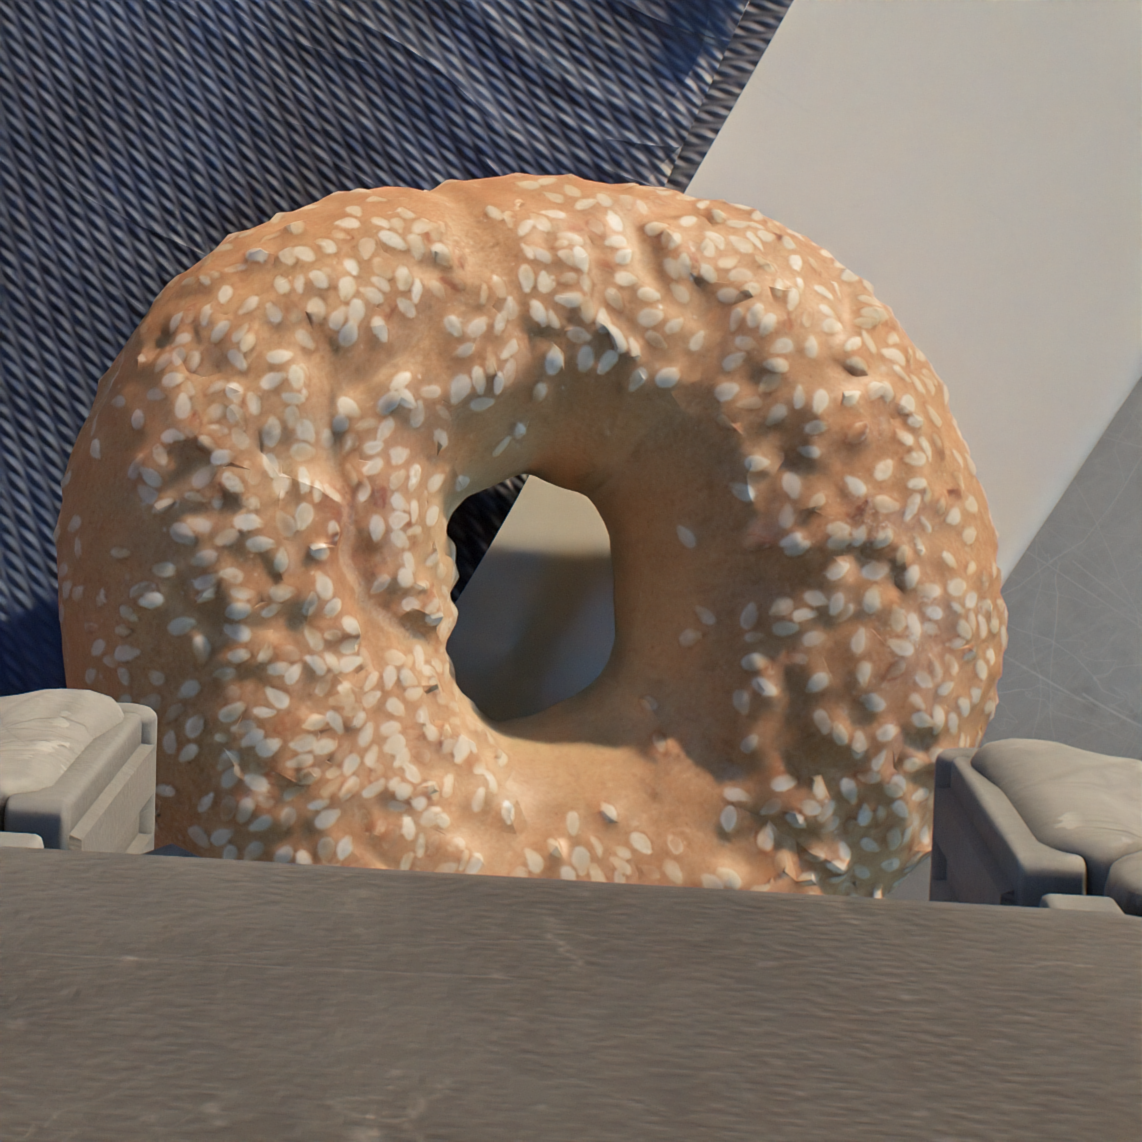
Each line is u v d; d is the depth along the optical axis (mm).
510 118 307
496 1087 50
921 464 274
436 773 269
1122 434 1054
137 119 306
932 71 311
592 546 303
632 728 277
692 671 275
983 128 310
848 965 57
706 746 273
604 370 273
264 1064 51
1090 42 312
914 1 312
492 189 281
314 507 265
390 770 267
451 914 60
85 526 271
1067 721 1039
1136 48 312
